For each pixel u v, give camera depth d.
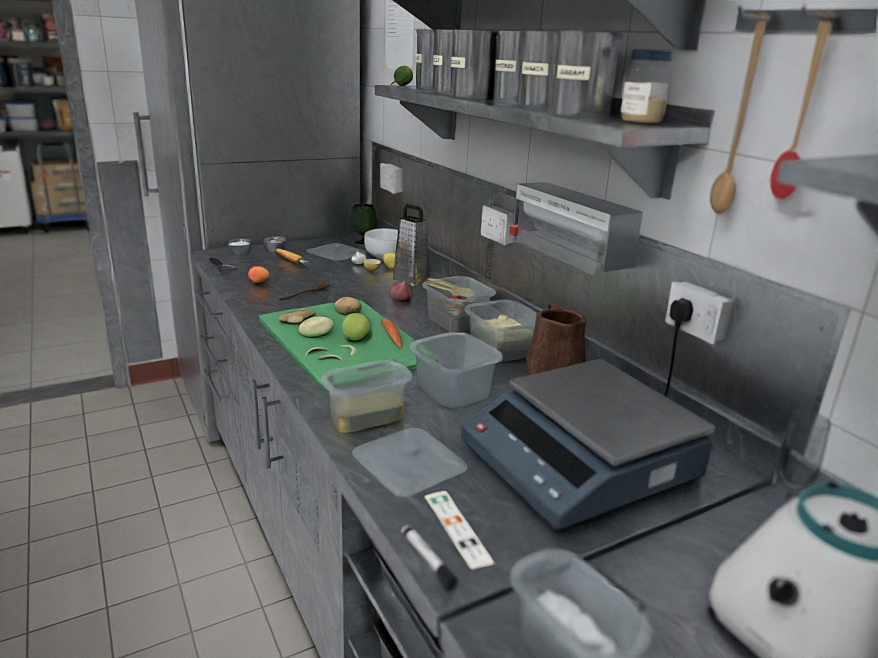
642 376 1.456
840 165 0.841
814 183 0.832
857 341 1.053
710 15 1.193
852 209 1.028
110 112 2.697
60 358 3.356
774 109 1.114
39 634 1.833
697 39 1.220
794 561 0.825
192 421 2.868
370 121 2.541
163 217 2.811
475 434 1.231
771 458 1.203
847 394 1.080
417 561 0.982
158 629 1.865
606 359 1.550
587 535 1.051
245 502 2.387
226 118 2.249
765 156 1.142
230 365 2.125
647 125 1.200
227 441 2.416
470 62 1.563
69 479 2.464
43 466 2.530
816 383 1.123
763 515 1.116
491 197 1.894
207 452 2.661
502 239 1.817
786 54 1.082
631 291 1.469
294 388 1.448
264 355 1.591
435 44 1.695
